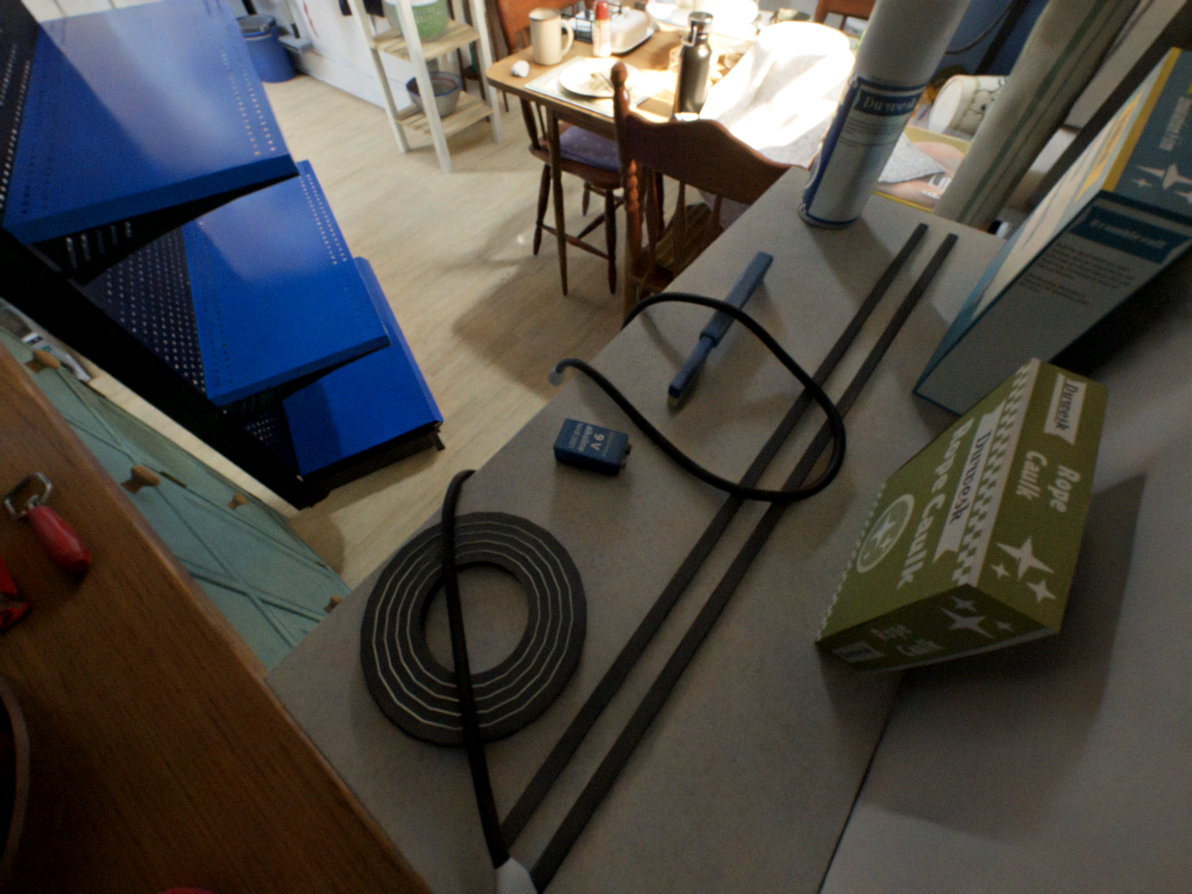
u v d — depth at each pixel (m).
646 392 0.340
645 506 0.293
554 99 1.163
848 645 0.226
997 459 0.174
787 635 0.252
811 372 0.348
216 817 0.311
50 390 0.649
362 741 0.230
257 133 0.779
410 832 0.211
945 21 0.308
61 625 0.376
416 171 2.385
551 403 0.336
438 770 0.223
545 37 1.215
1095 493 0.196
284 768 0.324
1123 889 0.105
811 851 0.206
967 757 0.171
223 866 0.298
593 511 0.292
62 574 0.398
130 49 0.970
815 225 0.438
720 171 0.887
